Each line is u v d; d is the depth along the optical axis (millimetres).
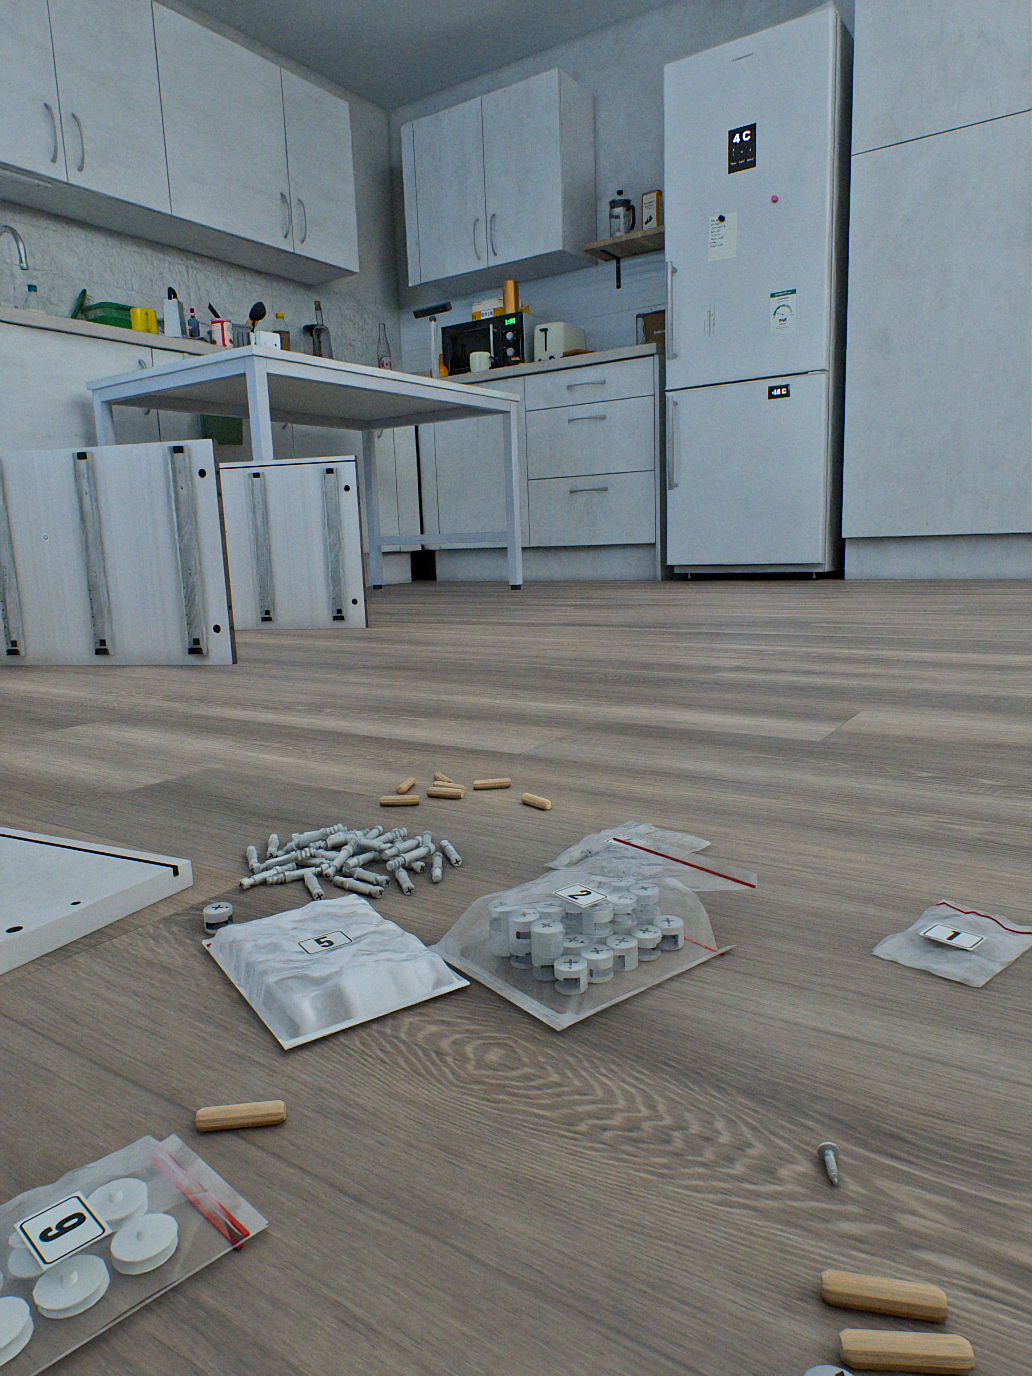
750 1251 253
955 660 1299
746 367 3224
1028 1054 341
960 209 2834
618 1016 378
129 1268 252
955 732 860
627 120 3988
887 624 1788
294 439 3558
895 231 2945
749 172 3110
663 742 864
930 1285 232
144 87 3219
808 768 752
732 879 448
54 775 824
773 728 906
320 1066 350
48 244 3282
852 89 3131
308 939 434
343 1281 248
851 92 3124
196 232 3535
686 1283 243
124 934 477
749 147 3095
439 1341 228
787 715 966
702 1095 323
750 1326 229
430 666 1437
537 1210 271
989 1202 268
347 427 3566
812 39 2934
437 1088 333
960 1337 216
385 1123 314
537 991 402
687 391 3360
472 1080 338
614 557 3773
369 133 4587
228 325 3301
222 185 3514
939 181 2853
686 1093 325
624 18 3915
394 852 557
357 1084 338
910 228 2919
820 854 555
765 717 960
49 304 3299
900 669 1238
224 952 436
